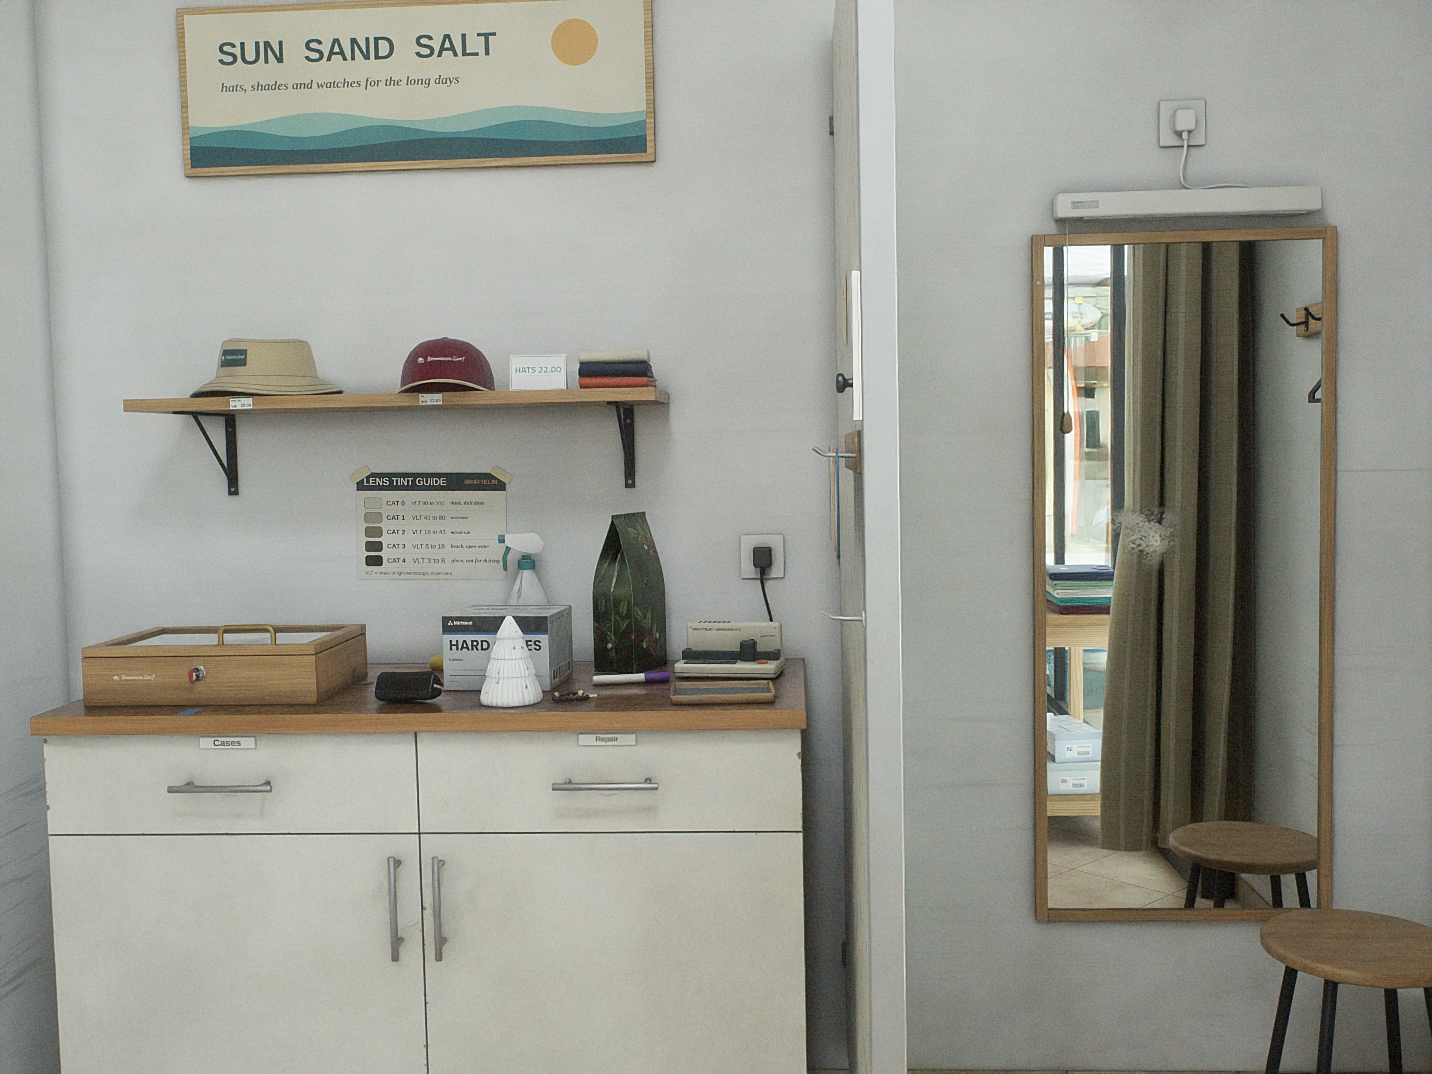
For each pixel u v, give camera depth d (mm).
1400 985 2166
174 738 2206
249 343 2439
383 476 2668
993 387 2593
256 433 2678
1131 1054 2663
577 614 2666
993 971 2667
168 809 2214
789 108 2579
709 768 2160
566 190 2613
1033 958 2661
